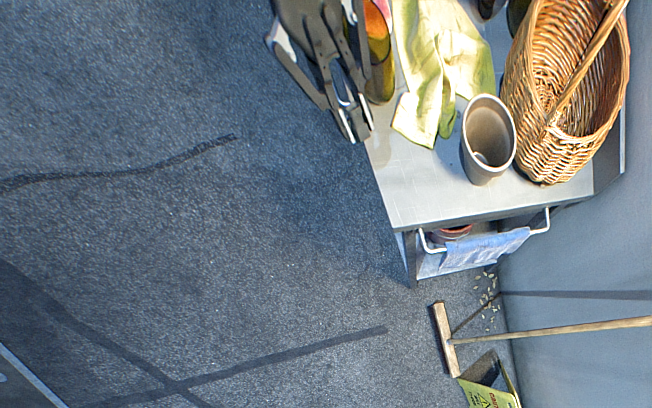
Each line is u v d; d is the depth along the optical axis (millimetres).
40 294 898
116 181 869
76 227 874
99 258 914
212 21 823
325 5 246
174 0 787
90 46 767
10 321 896
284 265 1092
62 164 821
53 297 910
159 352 1054
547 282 959
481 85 466
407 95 430
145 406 1099
